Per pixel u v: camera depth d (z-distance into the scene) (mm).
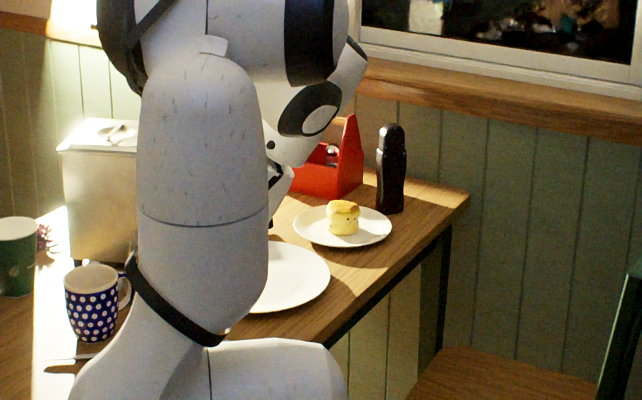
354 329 2437
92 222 1693
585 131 1969
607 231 2010
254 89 742
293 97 1143
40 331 1524
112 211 1680
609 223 2002
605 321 2072
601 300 2063
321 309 1606
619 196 1974
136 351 781
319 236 1854
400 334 2366
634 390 2085
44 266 1733
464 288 2233
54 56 2707
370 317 2399
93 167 1656
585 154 1986
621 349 1510
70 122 2752
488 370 2007
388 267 1754
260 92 1161
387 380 2431
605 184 1982
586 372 2132
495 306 2204
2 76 2844
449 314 2275
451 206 2022
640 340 2044
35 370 1421
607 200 1990
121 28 758
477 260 2195
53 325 1542
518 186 2085
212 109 706
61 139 2792
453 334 2286
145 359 776
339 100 1207
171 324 756
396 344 2382
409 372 2386
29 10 2711
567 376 1991
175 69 719
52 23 2670
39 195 2915
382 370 2429
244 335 1524
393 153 1931
